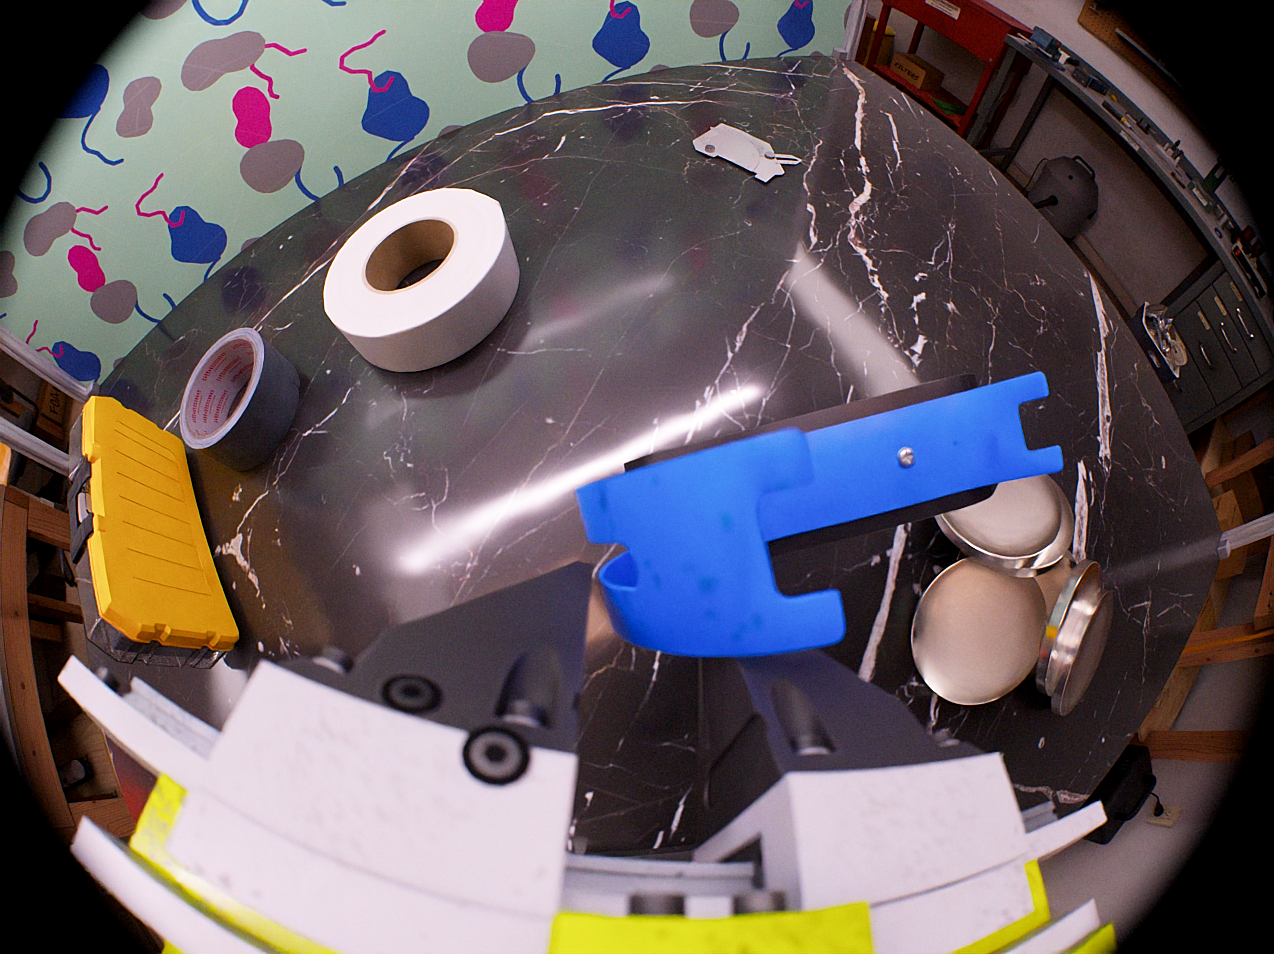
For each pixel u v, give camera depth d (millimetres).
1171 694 706
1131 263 1311
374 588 297
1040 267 378
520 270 374
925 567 289
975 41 1104
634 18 401
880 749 60
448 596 295
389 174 438
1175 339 839
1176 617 249
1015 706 251
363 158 428
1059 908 512
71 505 178
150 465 263
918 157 431
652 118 445
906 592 285
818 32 477
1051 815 56
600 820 249
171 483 286
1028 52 837
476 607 82
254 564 304
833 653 276
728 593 79
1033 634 225
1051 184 1363
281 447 334
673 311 355
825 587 289
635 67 476
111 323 343
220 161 307
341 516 314
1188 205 594
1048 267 379
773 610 76
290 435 337
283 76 273
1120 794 532
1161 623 250
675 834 244
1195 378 887
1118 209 1221
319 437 335
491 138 446
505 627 78
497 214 328
